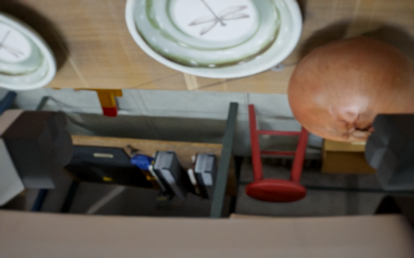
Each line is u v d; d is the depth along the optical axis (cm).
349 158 187.8
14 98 183.8
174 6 20.2
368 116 17.3
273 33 20.6
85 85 30.3
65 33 24.6
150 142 156.6
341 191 196.5
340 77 17.3
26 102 192.9
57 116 8.7
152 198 213.5
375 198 195.5
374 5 18.8
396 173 8.0
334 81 17.4
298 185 140.2
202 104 170.7
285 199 152.7
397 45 21.1
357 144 162.1
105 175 198.3
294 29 18.8
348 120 17.6
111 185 222.4
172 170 158.6
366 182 202.6
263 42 21.4
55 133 8.7
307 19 20.6
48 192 224.0
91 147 166.3
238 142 199.6
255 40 21.6
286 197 150.5
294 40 19.4
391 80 16.6
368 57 17.0
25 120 8.2
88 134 217.7
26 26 21.7
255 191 148.4
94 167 189.6
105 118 196.3
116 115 179.7
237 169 214.0
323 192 202.5
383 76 16.6
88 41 25.1
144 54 25.6
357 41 18.0
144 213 207.7
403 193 189.8
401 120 8.2
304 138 150.7
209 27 21.4
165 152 159.2
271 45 21.2
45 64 26.2
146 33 21.3
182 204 208.7
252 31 21.1
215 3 19.6
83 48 25.9
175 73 27.2
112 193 218.6
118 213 209.4
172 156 157.3
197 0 19.6
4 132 7.7
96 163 183.8
